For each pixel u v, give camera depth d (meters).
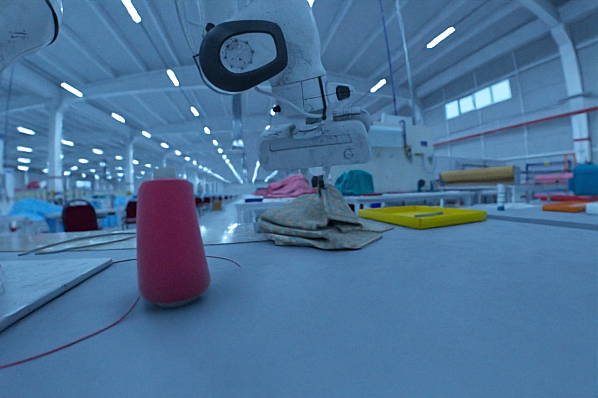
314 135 0.356
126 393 0.078
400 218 0.521
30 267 0.209
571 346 0.077
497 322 0.117
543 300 0.127
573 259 0.184
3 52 0.137
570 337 0.084
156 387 0.085
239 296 0.194
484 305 0.141
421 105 13.577
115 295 0.182
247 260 0.306
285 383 0.094
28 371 0.073
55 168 9.109
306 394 0.087
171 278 0.161
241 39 0.237
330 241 0.345
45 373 0.076
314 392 0.088
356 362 0.106
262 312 0.165
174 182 0.171
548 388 0.061
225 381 0.095
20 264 0.216
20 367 0.073
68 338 0.109
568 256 0.195
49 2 0.158
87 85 9.312
